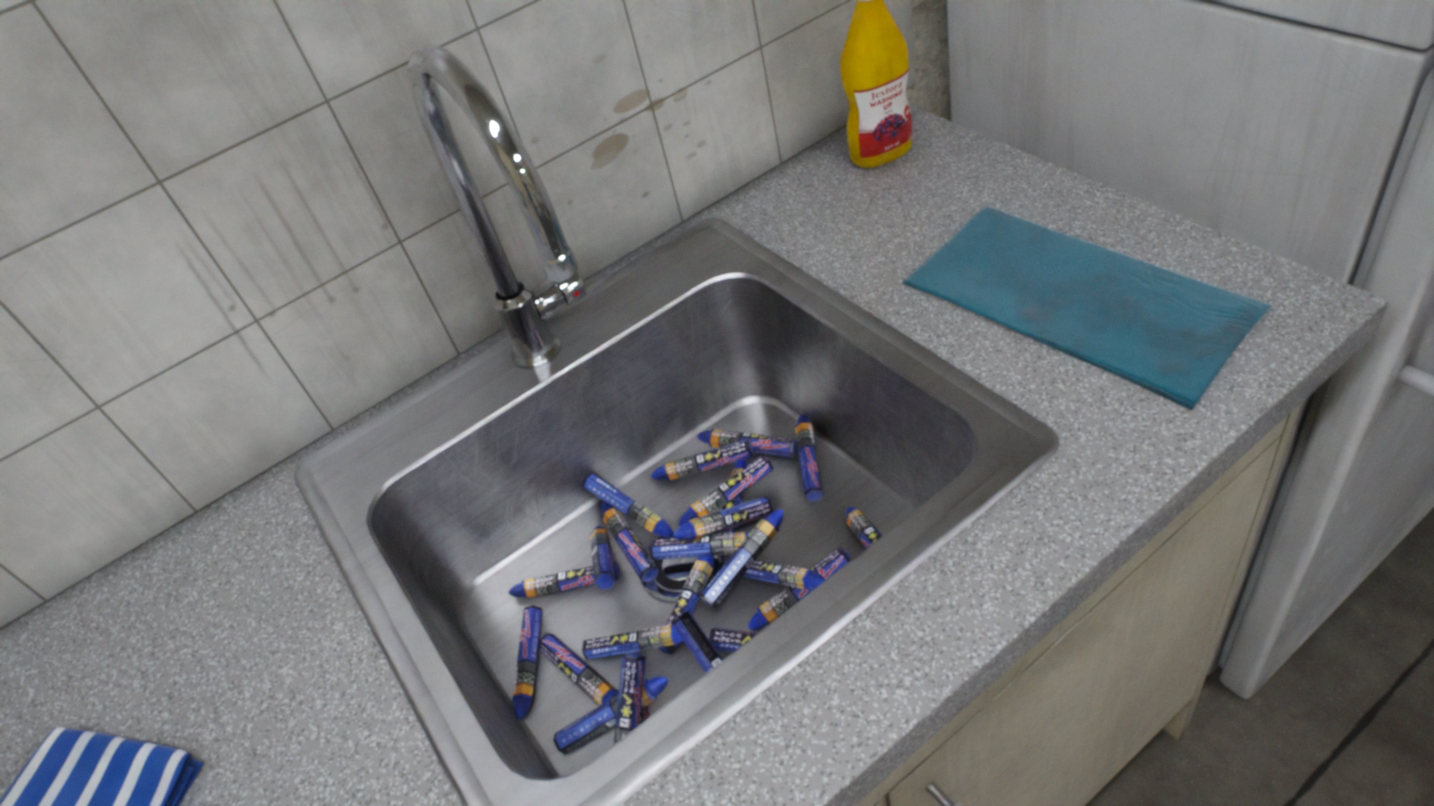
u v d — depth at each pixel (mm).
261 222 822
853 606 697
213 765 715
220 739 730
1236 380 775
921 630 676
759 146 1114
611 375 993
